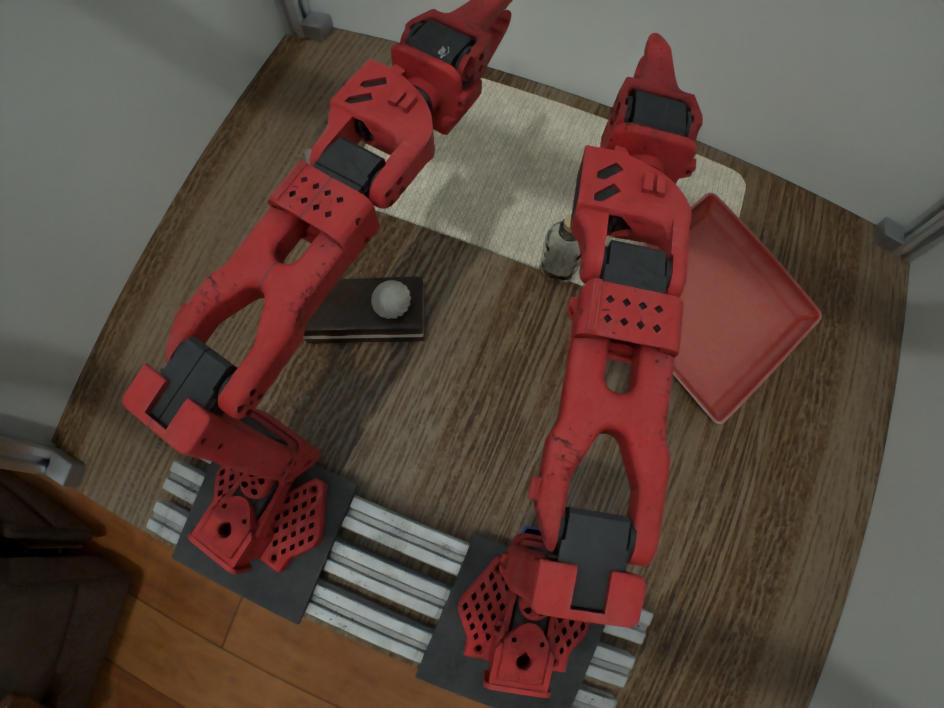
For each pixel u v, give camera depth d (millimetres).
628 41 536
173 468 510
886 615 432
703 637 500
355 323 533
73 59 394
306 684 1200
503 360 567
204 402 272
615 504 532
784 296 570
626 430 269
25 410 494
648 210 288
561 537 259
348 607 481
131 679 1189
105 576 1063
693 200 607
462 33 306
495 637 433
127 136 500
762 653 494
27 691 842
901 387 546
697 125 288
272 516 449
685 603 509
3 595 753
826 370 564
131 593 1243
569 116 633
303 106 644
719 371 554
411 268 591
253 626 1231
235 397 273
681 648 498
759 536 523
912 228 564
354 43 668
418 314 535
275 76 657
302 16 643
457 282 587
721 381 552
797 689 483
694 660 495
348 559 493
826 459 540
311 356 568
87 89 424
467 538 526
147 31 458
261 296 304
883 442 544
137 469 539
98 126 457
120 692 1179
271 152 628
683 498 533
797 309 565
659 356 277
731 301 571
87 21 388
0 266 409
